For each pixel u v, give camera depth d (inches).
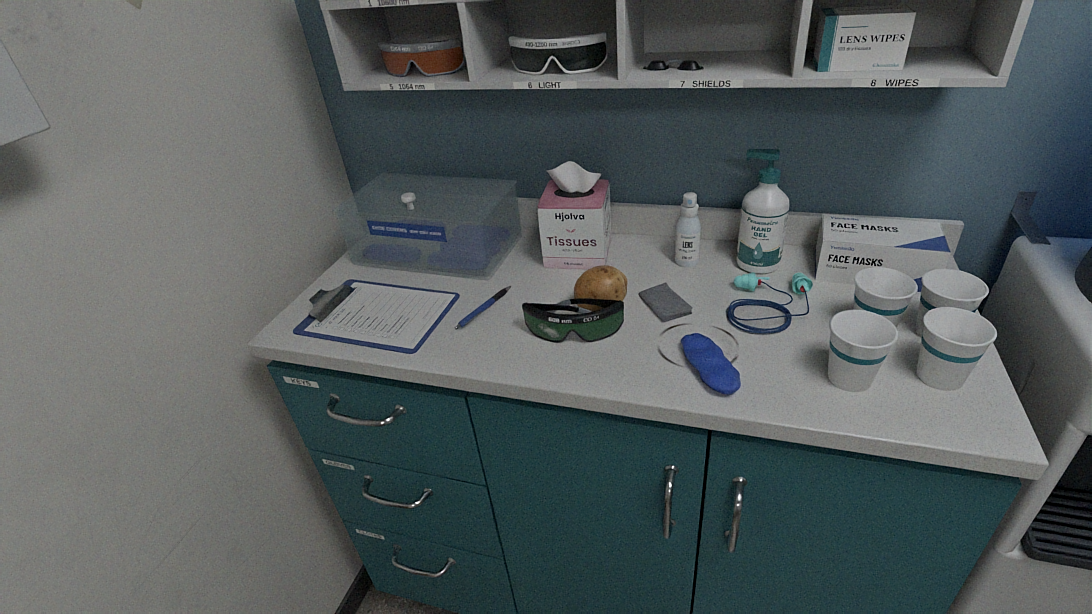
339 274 44.05
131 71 32.42
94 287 31.67
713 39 36.28
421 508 44.26
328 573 54.39
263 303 43.54
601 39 34.46
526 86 34.95
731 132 39.52
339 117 48.17
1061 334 29.24
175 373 36.99
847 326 30.10
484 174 47.19
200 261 37.96
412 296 40.39
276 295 44.73
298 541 49.90
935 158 36.67
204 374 39.11
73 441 31.37
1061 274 31.47
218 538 41.55
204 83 36.93
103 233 31.85
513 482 38.67
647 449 32.92
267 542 46.32
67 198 29.93
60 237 29.79
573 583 43.95
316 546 52.31
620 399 30.74
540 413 33.87
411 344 35.97
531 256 43.60
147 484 35.83
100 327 32.19
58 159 29.34
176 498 37.91
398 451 40.67
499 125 44.32
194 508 39.34
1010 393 28.56
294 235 45.95
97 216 31.46
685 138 40.69
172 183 35.51
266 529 46.08
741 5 34.78
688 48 37.01
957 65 29.81
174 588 38.38
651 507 35.83
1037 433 30.51
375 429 39.95
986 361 30.48
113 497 33.81
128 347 33.85
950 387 28.87
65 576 31.59
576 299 35.80
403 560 50.34
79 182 30.41
